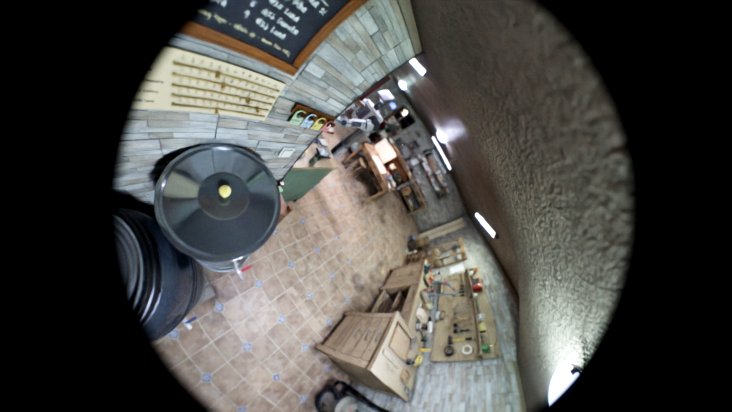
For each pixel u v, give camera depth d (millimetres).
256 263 1138
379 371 762
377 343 1001
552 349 174
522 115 190
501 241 1609
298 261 1558
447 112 1509
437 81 512
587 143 73
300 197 1796
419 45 370
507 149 323
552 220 211
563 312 164
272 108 397
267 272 1195
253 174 466
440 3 136
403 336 1171
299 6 130
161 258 184
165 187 177
